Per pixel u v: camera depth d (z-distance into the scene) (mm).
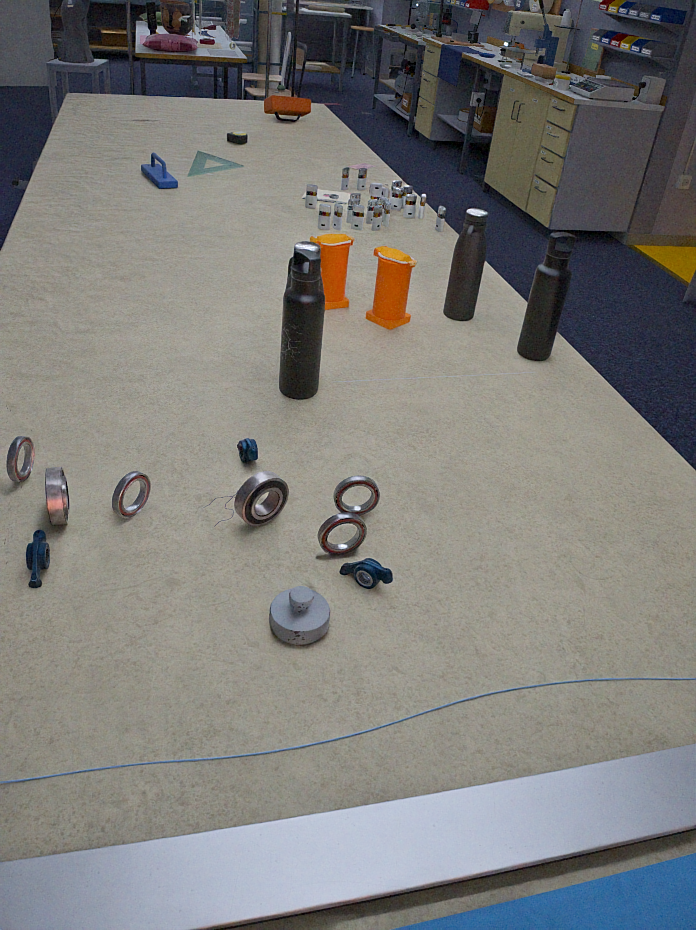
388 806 719
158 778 743
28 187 2271
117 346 1477
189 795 731
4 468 1128
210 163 2668
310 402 1366
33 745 758
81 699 809
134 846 664
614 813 731
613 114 4515
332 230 2172
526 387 1490
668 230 5085
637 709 866
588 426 1388
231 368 1443
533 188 5008
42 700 803
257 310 1672
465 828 707
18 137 6013
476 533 1103
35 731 771
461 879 670
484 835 702
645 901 678
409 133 7258
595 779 761
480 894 677
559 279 1480
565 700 868
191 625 910
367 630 930
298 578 994
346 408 1361
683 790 758
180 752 769
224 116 3370
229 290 1750
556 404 1445
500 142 5432
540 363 1584
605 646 943
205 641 892
